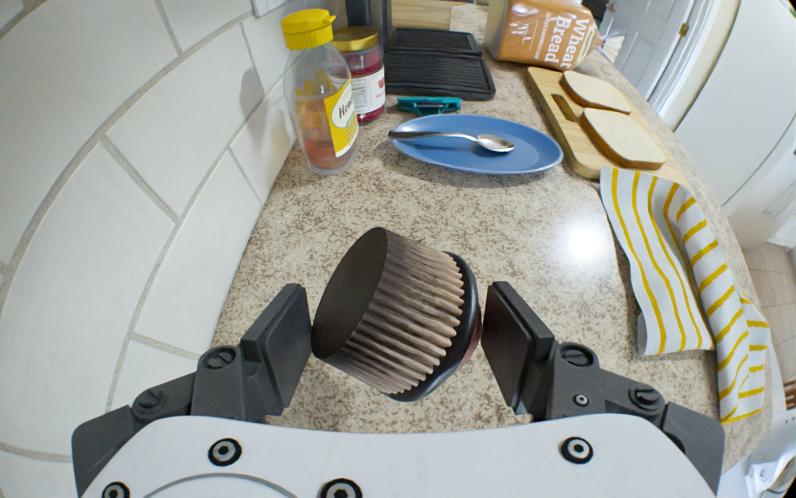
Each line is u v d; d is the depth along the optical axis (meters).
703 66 0.839
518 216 0.242
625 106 0.316
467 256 0.221
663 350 0.156
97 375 0.087
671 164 0.266
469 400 0.164
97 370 0.087
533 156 0.278
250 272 0.219
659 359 0.162
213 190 0.180
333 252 0.227
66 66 0.056
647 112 0.368
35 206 0.058
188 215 0.157
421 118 0.299
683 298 0.176
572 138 0.283
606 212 0.243
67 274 0.076
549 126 0.320
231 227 0.206
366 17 0.285
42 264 0.063
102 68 0.075
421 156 0.269
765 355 0.130
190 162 0.152
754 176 0.663
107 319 0.098
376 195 0.259
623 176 0.244
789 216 0.644
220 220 0.191
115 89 0.087
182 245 0.154
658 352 0.158
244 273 0.219
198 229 0.168
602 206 0.247
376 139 0.305
